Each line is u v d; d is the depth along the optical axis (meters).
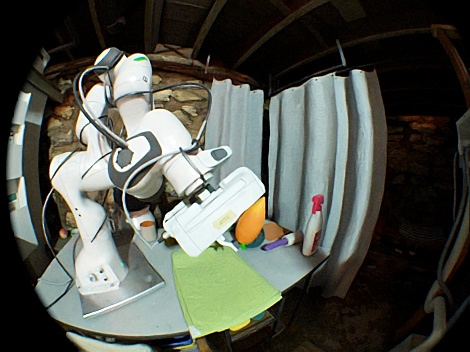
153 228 0.503
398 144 1.384
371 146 0.635
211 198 0.224
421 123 0.985
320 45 0.731
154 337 0.103
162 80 0.784
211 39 0.849
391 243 1.009
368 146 0.630
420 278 0.433
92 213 0.183
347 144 0.787
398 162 1.406
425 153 1.000
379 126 0.597
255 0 0.446
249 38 0.816
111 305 0.110
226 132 1.001
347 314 0.568
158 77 0.744
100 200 0.598
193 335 0.146
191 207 0.218
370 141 0.627
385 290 0.634
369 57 0.706
